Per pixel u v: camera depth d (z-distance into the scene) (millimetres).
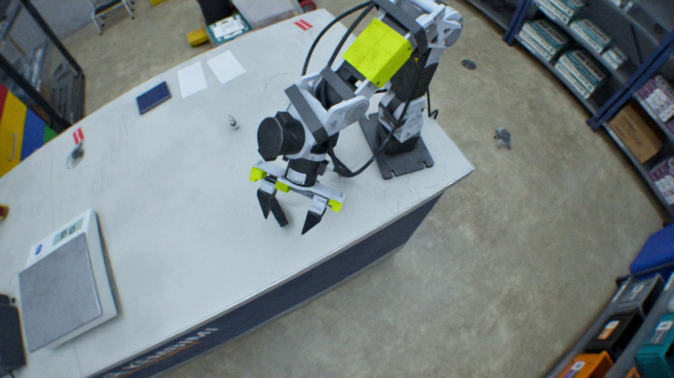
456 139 1809
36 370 461
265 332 1348
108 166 698
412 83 506
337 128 428
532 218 1588
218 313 555
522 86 2037
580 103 1999
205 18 2011
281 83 803
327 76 409
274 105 770
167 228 628
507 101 1961
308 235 626
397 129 599
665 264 1064
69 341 503
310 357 1302
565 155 1778
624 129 1638
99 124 761
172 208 648
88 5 2397
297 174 483
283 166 693
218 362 1276
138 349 512
